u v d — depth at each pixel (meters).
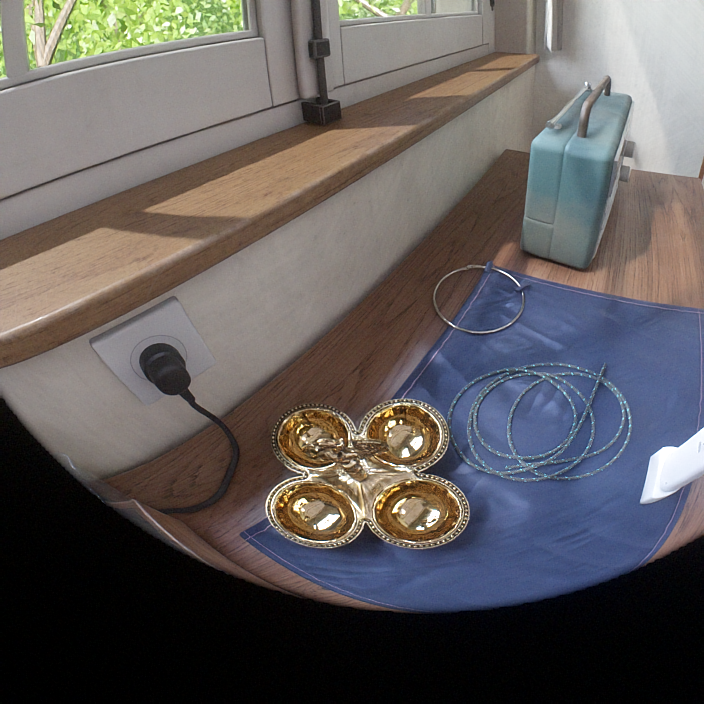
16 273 0.085
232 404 0.202
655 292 0.310
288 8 0.363
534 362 0.254
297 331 0.283
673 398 0.171
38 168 0.147
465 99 0.493
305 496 0.114
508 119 0.817
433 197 0.512
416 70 0.622
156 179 0.244
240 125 0.330
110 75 0.205
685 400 0.163
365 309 0.335
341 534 0.082
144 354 0.137
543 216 0.385
